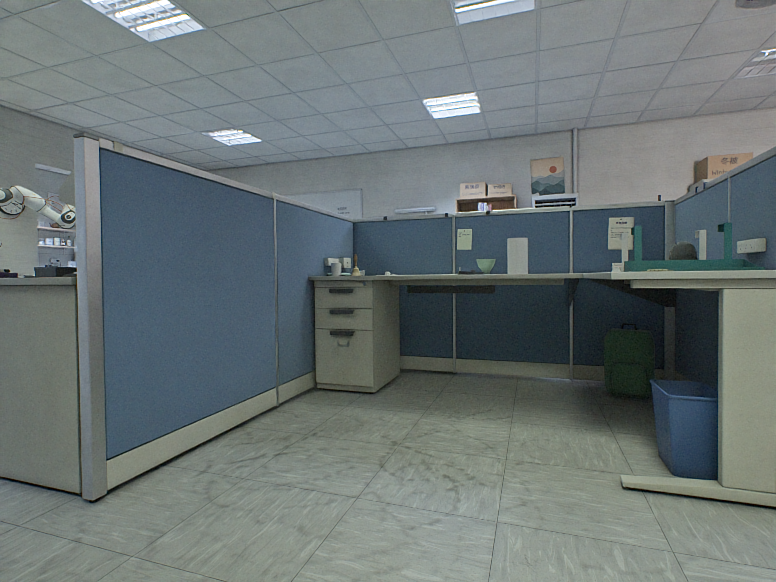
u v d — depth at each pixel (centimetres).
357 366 262.5
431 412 226.6
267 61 373.5
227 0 291.2
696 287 135.2
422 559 108.8
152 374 158.1
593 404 237.8
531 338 294.6
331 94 442.0
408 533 119.9
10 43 341.4
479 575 102.8
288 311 246.3
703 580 100.3
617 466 160.5
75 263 742.5
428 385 283.0
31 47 347.6
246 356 210.1
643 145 529.9
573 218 284.4
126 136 565.5
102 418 139.5
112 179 143.3
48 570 106.0
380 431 199.4
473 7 306.9
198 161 688.9
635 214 272.6
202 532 121.3
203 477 154.9
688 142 514.5
